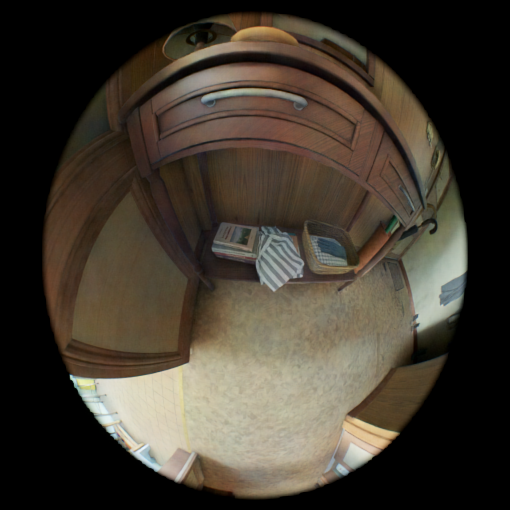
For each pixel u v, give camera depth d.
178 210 0.454
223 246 0.494
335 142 0.093
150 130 0.061
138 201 0.177
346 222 0.618
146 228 0.235
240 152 0.389
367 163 0.092
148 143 0.078
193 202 0.587
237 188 0.535
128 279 0.163
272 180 0.493
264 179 0.492
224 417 0.238
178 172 0.378
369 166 0.094
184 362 0.362
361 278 0.725
